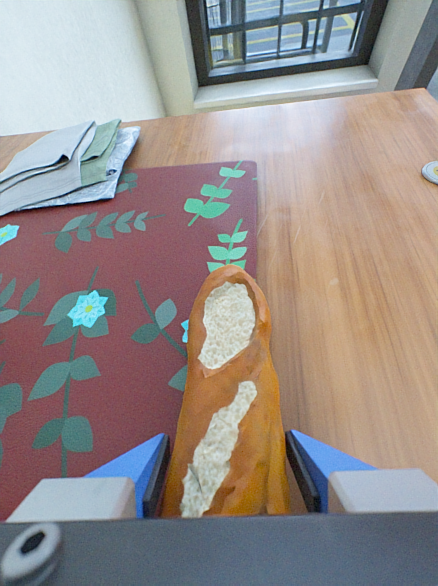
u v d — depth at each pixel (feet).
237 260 0.450
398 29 2.160
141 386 0.349
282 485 0.218
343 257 0.440
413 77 2.091
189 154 0.709
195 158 0.693
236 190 0.564
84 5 1.517
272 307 0.405
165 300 0.424
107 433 0.321
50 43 1.270
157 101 2.663
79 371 0.374
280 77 2.814
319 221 0.495
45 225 0.592
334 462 0.203
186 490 0.215
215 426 0.239
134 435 0.316
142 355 0.374
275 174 0.601
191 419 0.245
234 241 0.477
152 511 0.203
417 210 0.476
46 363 0.389
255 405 0.242
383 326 0.363
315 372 0.341
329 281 0.417
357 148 0.613
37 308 0.454
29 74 1.155
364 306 0.384
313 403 0.321
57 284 0.480
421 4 2.024
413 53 2.096
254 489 0.204
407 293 0.386
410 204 0.487
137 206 0.582
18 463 0.316
